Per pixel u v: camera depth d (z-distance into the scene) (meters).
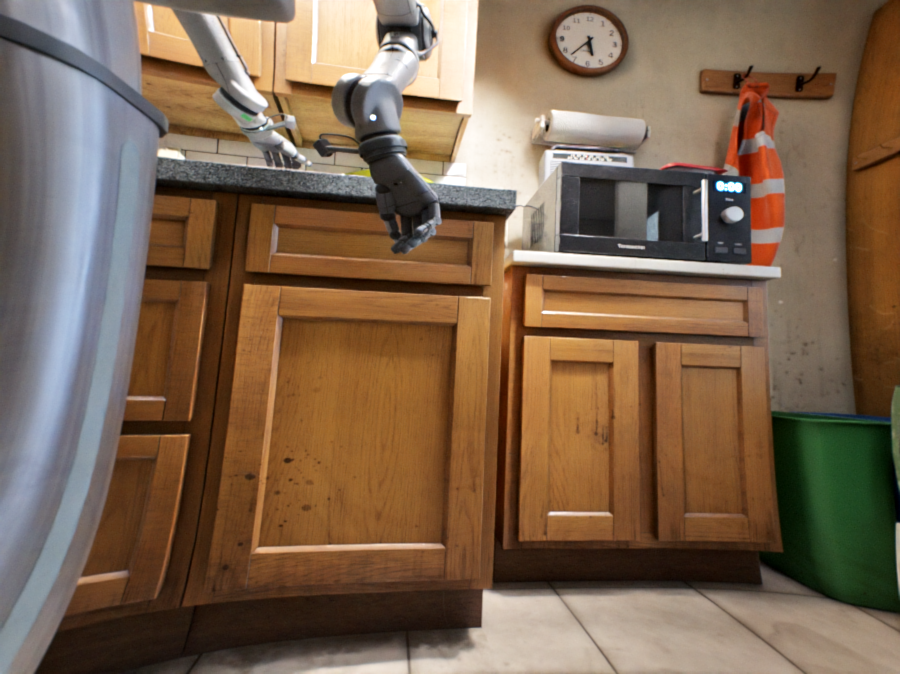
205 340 0.893
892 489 1.270
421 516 0.895
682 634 0.999
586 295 1.204
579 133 1.607
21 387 0.365
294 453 0.878
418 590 0.893
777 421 1.329
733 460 1.204
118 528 0.829
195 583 0.846
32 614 0.396
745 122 1.695
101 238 0.405
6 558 0.368
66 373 0.382
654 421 1.191
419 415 0.916
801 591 1.261
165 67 1.247
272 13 0.691
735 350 1.233
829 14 1.901
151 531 0.827
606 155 1.468
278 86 1.281
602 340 1.188
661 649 0.943
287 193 0.929
